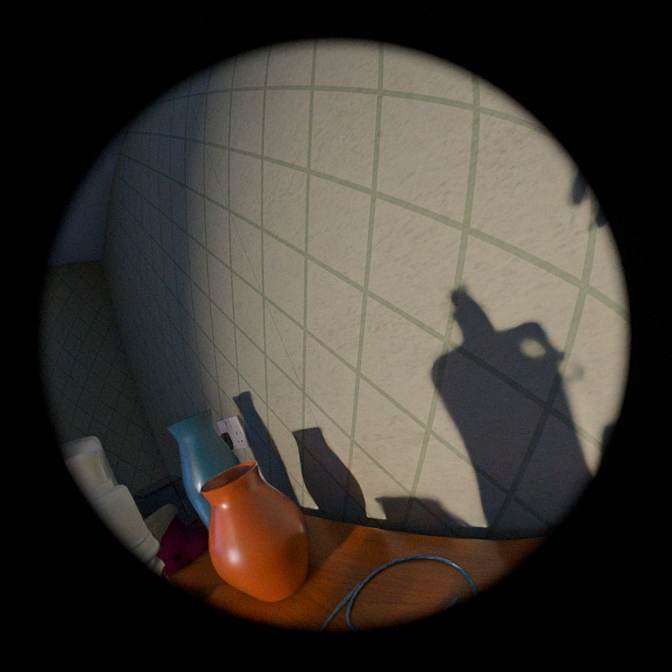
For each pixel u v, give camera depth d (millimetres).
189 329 731
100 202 1232
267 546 277
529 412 234
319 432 445
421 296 283
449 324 270
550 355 215
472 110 207
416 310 290
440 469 310
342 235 332
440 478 312
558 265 197
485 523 282
